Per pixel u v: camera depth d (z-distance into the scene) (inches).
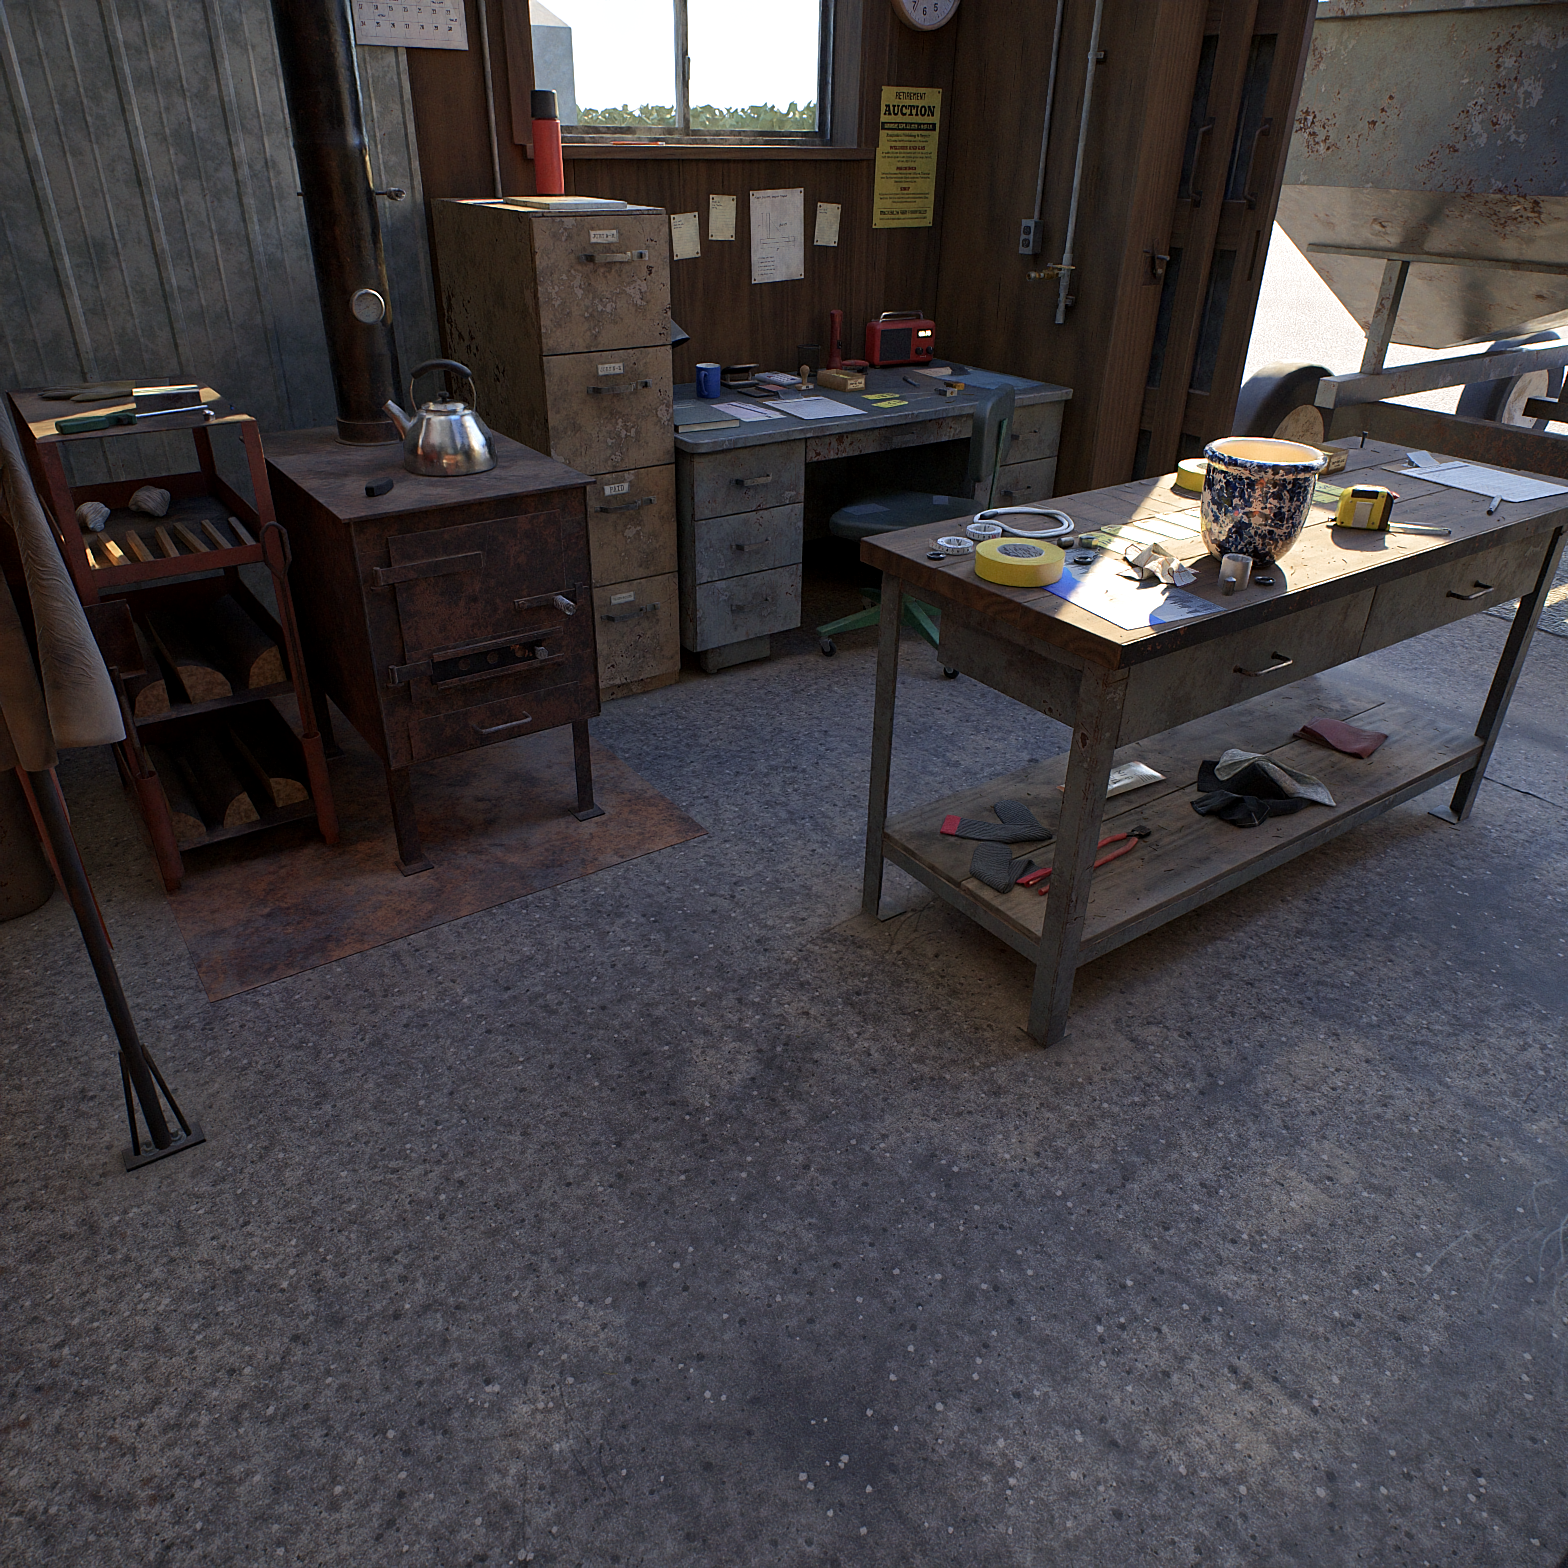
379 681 94.32
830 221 157.89
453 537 92.60
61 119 107.45
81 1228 70.56
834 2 151.37
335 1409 60.83
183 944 95.16
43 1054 83.69
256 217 119.42
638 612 132.02
